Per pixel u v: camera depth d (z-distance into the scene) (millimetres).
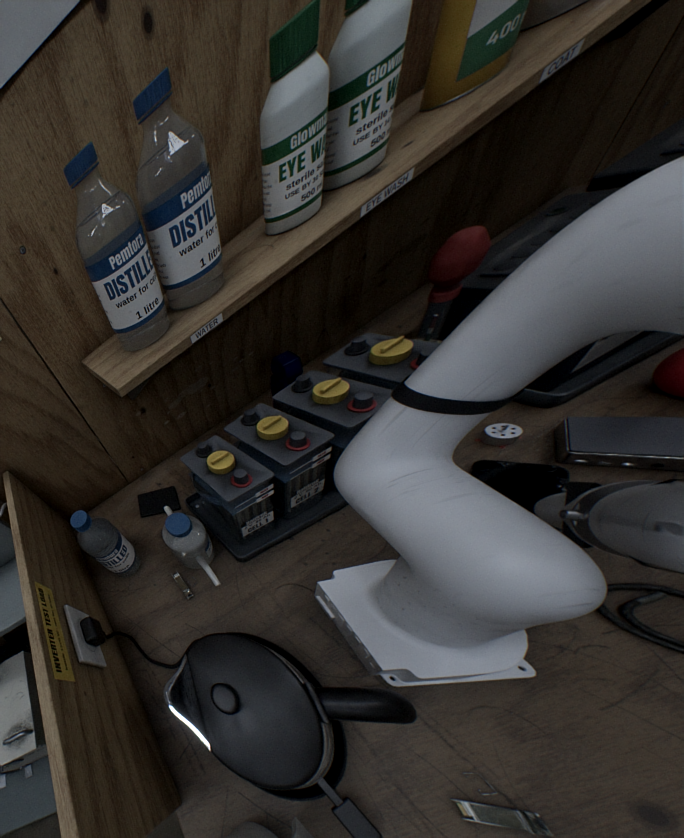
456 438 235
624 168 382
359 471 272
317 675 380
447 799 283
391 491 249
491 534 199
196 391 642
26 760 822
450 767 292
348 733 339
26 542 476
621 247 138
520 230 412
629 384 375
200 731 286
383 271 580
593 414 377
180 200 316
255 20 327
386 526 253
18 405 545
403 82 399
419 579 242
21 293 432
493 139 479
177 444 733
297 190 347
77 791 244
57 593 455
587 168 560
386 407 244
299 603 433
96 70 319
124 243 320
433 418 225
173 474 708
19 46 293
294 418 420
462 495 218
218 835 349
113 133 353
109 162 368
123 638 547
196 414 686
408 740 314
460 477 228
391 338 408
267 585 468
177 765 405
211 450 466
